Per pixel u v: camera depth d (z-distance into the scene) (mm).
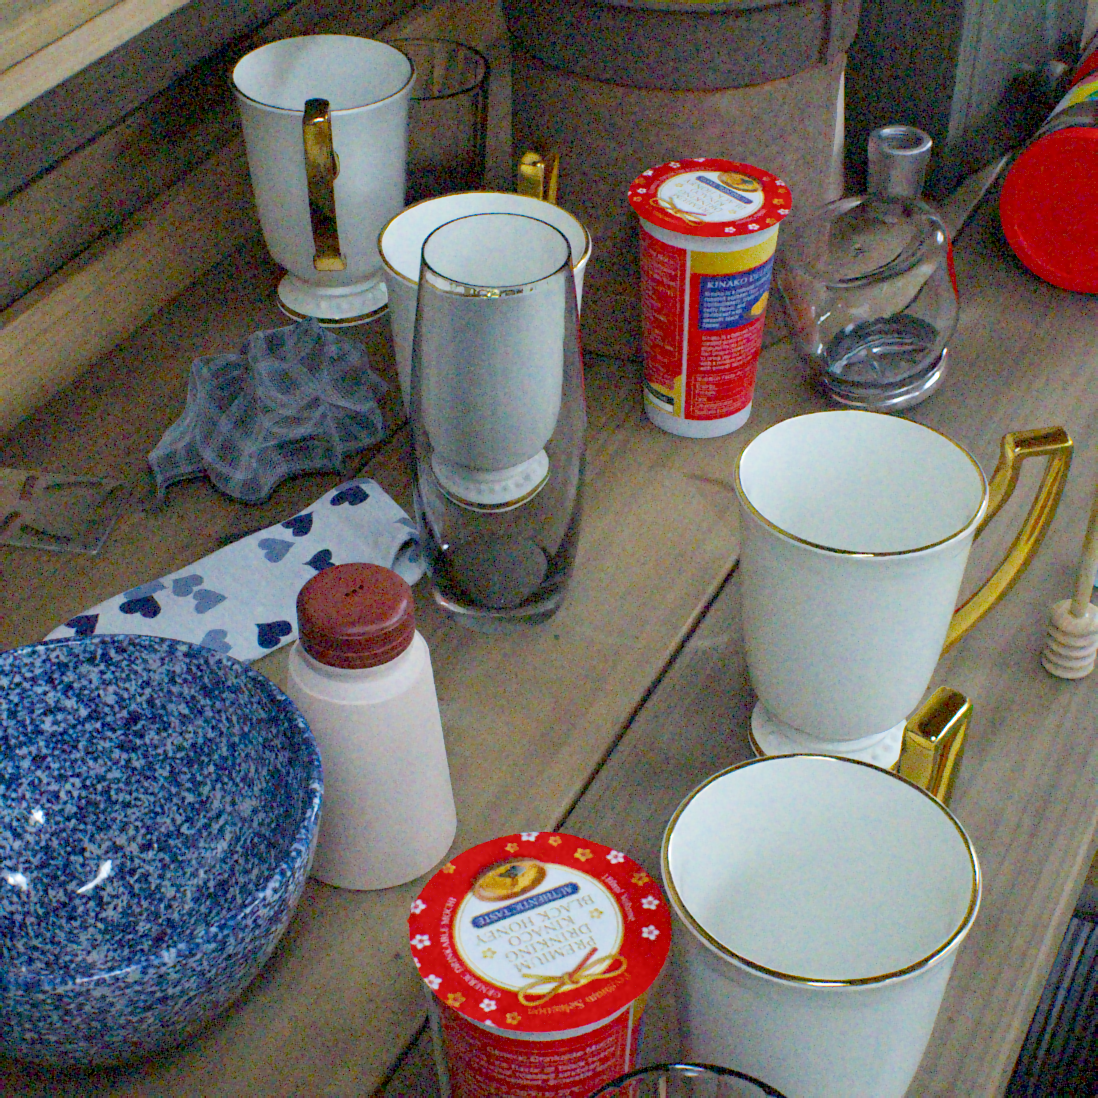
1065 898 704
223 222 1031
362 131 921
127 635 671
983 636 813
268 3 1044
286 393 903
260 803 665
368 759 670
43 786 681
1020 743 764
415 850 699
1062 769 753
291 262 971
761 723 760
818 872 605
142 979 564
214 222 1024
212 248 1029
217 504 878
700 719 773
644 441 918
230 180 1026
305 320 911
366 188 942
